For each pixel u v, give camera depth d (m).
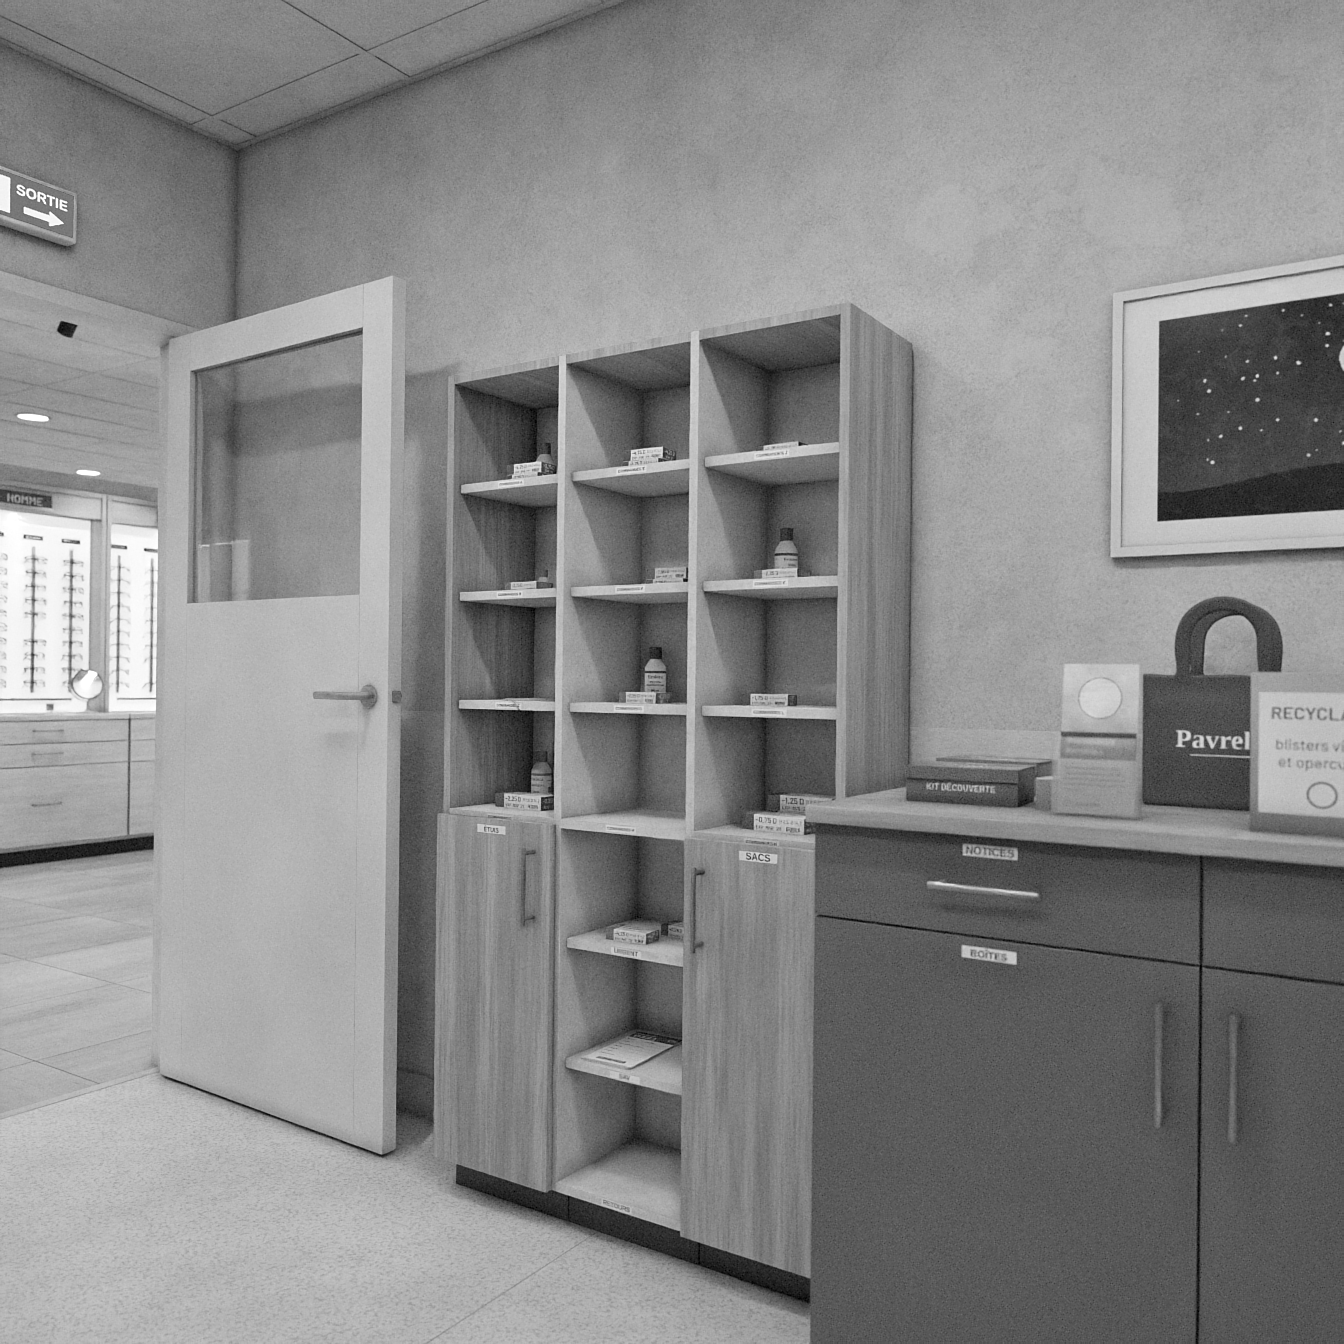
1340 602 1.796
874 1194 1.665
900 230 2.199
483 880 2.349
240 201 3.296
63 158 2.886
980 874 1.584
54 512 6.905
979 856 1.585
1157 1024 1.424
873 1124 1.666
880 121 2.224
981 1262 1.578
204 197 3.219
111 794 6.921
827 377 2.256
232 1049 2.929
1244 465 1.861
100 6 2.609
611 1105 2.414
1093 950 1.502
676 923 2.326
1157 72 1.950
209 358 3.015
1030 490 2.060
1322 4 1.817
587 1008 2.343
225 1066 2.945
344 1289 2.044
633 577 2.468
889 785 2.093
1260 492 1.848
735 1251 2.019
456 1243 2.215
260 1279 2.074
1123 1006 1.480
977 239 2.117
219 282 3.261
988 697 2.098
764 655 2.317
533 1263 2.142
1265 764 1.447
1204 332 1.896
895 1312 1.645
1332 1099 1.352
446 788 2.435
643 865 2.484
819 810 1.696
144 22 2.671
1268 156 1.856
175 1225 2.275
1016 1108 1.554
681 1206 2.081
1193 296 1.905
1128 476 1.959
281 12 2.625
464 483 2.461
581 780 2.321
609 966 2.405
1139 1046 1.469
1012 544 2.077
